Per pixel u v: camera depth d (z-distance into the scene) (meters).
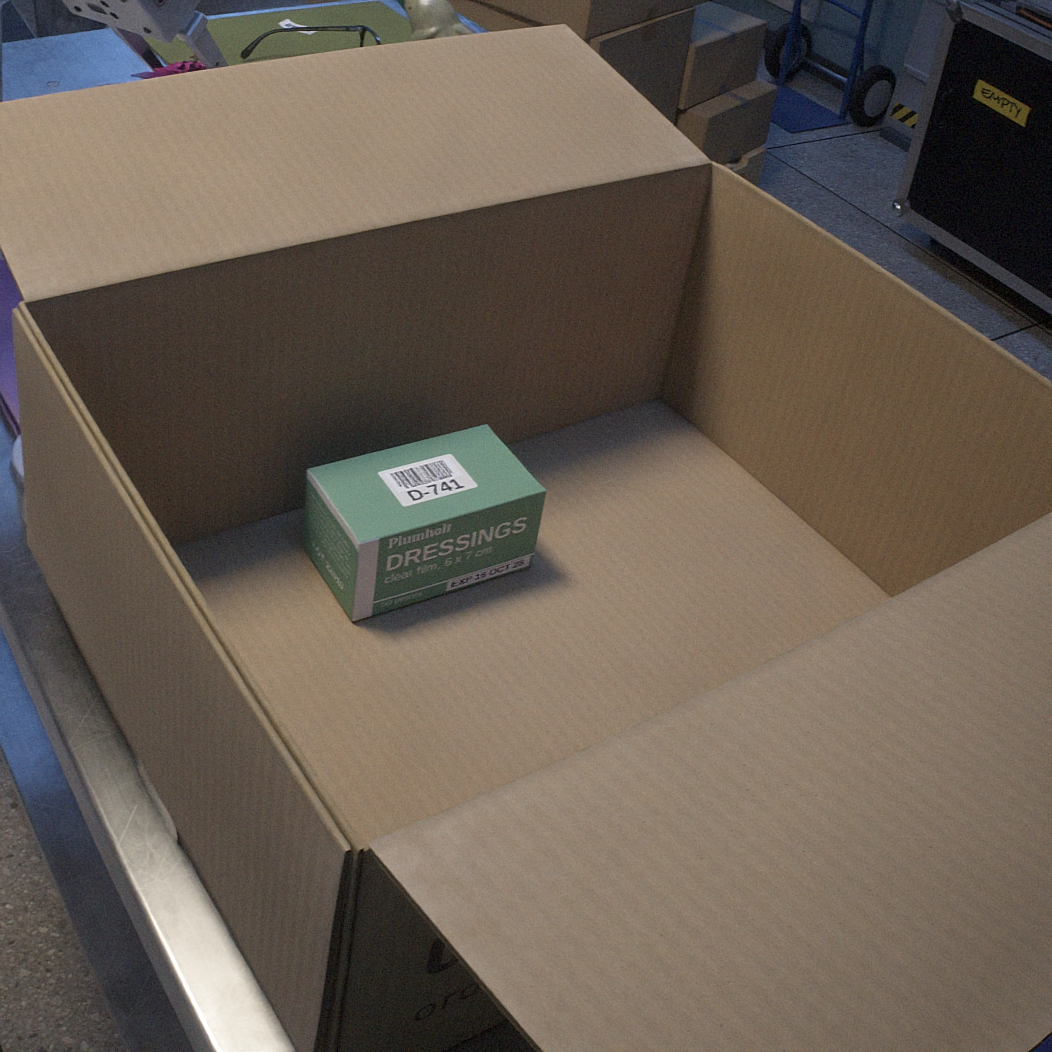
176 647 0.492
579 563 0.776
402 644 0.711
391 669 0.695
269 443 0.760
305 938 0.433
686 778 0.403
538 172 0.780
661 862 0.370
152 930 0.556
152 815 0.608
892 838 0.370
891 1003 0.312
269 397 0.742
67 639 0.702
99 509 0.551
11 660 1.540
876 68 3.717
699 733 0.424
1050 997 0.305
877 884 0.353
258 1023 0.519
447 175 0.762
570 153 0.802
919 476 0.724
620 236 0.818
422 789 0.628
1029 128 2.715
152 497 0.737
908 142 3.683
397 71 0.837
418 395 0.801
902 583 0.751
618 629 0.731
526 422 0.867
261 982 0.497
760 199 0.794
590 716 0.675
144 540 0.500
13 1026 1.369
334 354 0.749
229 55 1.438
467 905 0.359
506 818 0.392
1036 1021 0.299
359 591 0.709
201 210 0.701
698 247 0.856
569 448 0.871
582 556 0.782
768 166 3.507
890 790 0.390
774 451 0.833
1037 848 0.359
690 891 0.358
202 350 0.700
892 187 3.468
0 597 0.728
